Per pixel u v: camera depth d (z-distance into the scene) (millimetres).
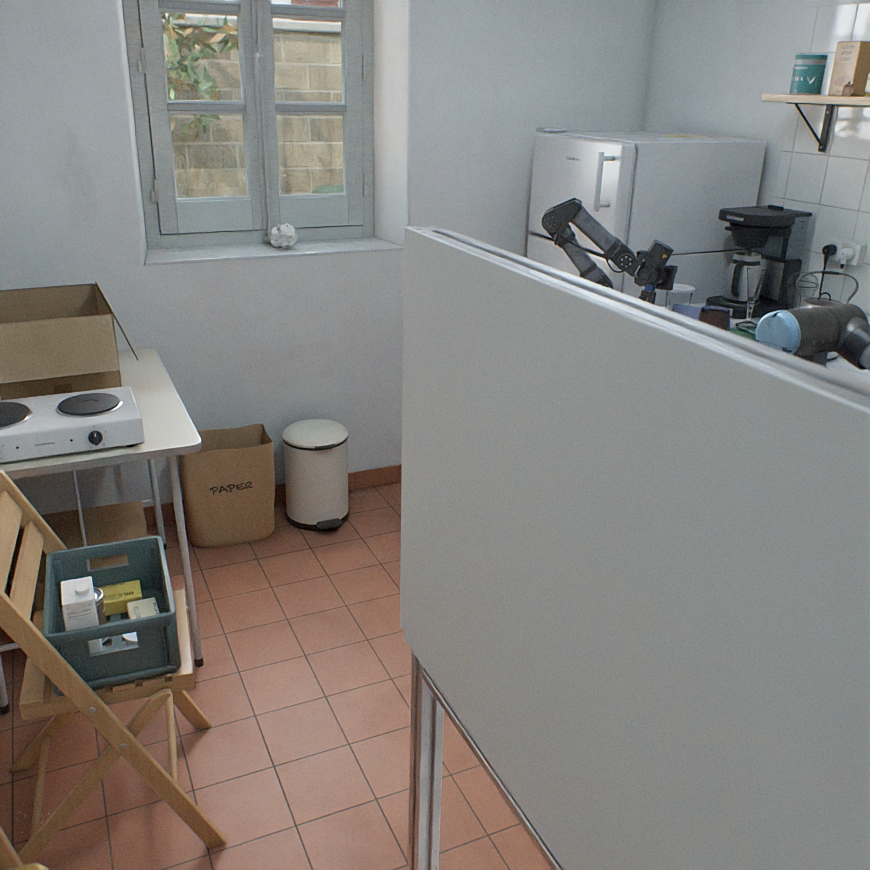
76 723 2269
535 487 861
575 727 854
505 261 882
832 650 542
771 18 2869
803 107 2793
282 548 3134
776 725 596
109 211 2820
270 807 2023
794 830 595
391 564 3048
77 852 1895
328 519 3260
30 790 2055
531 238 3251
